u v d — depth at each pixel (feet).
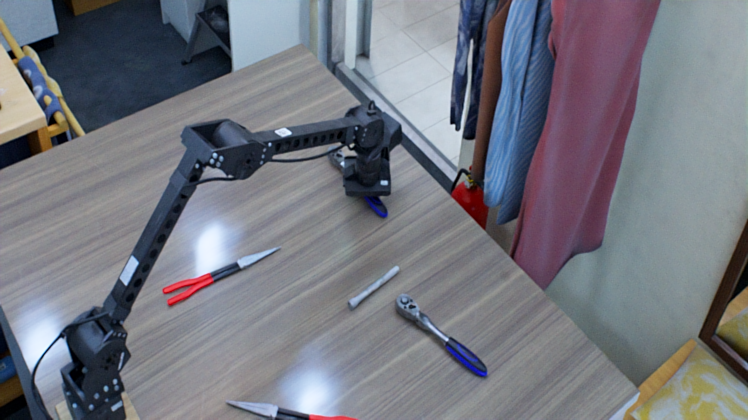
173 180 4.690
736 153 6.662
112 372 4.788
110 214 6.251
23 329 5.497
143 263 4.703
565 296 9.050
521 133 6.317
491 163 6.412
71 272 5.849
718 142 6.768
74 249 5.994
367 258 6.125
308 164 6.778
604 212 7.538
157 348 5.464
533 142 6.510
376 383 5.394
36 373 5.277
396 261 6.124
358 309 5.796
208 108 7.177
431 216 6.467
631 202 7.780
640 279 8.015
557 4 5.306
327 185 6.624
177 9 12.341
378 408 5.269
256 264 6.012
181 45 12.679
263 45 11.438
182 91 11.920
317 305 5.795
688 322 7.686
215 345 5.510
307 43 11.984
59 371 5.298
